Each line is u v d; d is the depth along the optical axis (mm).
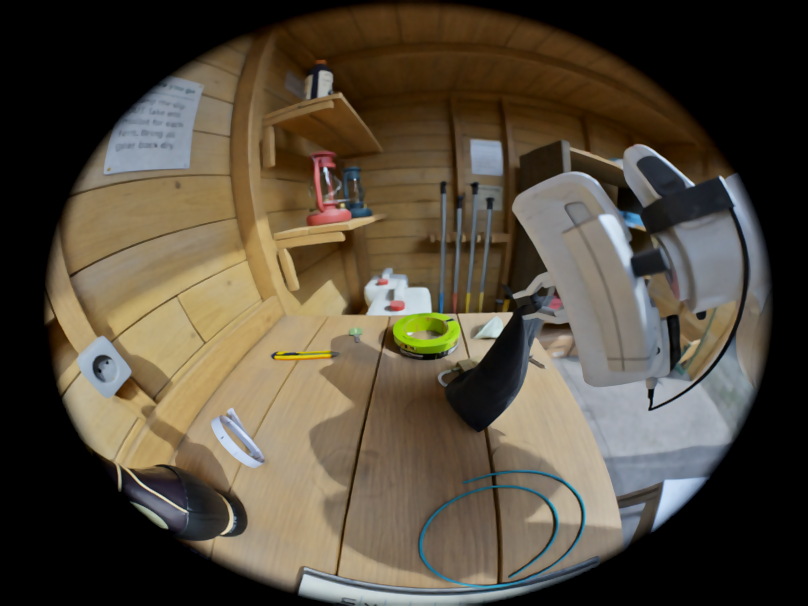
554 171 692
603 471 110
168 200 192
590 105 507
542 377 283
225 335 315
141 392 120
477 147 1016
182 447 133
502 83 560
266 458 166
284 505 109
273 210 551
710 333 564
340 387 295
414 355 347
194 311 305
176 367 240
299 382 301
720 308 462
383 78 558
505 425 216
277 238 486
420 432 221
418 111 879
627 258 61
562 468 138
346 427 228
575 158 642
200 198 272
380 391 288
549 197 118
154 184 143
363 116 905
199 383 225
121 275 130
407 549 73
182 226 248
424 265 1534
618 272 63
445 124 933
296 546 58
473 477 155
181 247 258
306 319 492
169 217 210
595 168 693
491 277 1557
